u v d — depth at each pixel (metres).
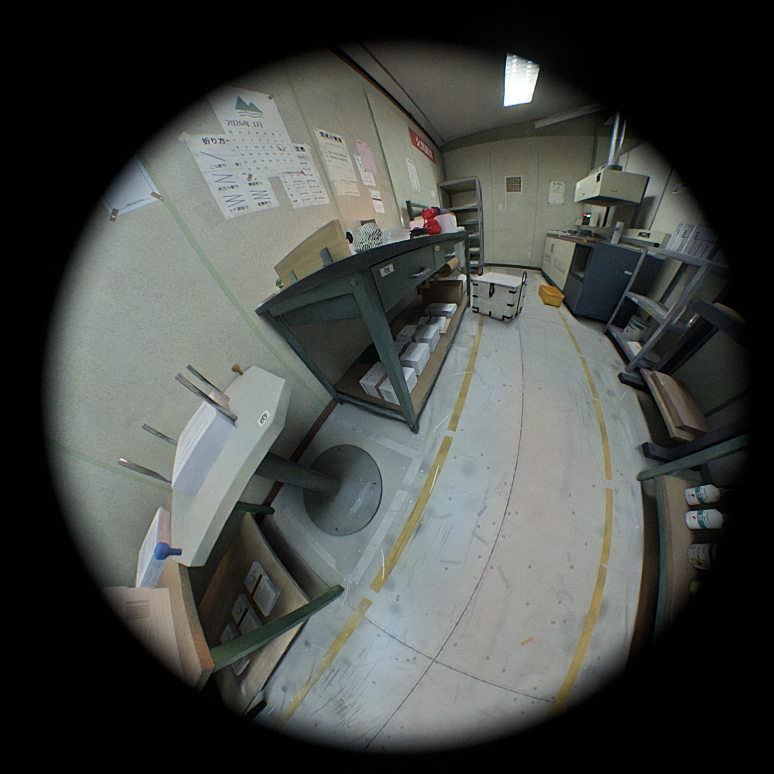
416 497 0.686
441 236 0.464
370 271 0.292
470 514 0.574
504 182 1.313
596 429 0.555
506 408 0.833
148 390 0.228
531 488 0.549
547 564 0.326
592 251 0.630
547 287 1.458
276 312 0.548
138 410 0.197
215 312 0.404
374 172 0.678
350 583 0.468
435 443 0.834
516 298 1.145
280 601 0.304
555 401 0.749
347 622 0.338
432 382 0.924
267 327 0.636
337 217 0.686
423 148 0.886
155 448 0.253
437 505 0.640
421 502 0.666
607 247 0.491
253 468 0.202
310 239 0.245
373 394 0.920
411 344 0.992
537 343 1.068
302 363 0.879
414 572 0.470
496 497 0.584
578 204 0.915
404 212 1.169
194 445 0.174
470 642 0.216
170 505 0.237
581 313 1.062
